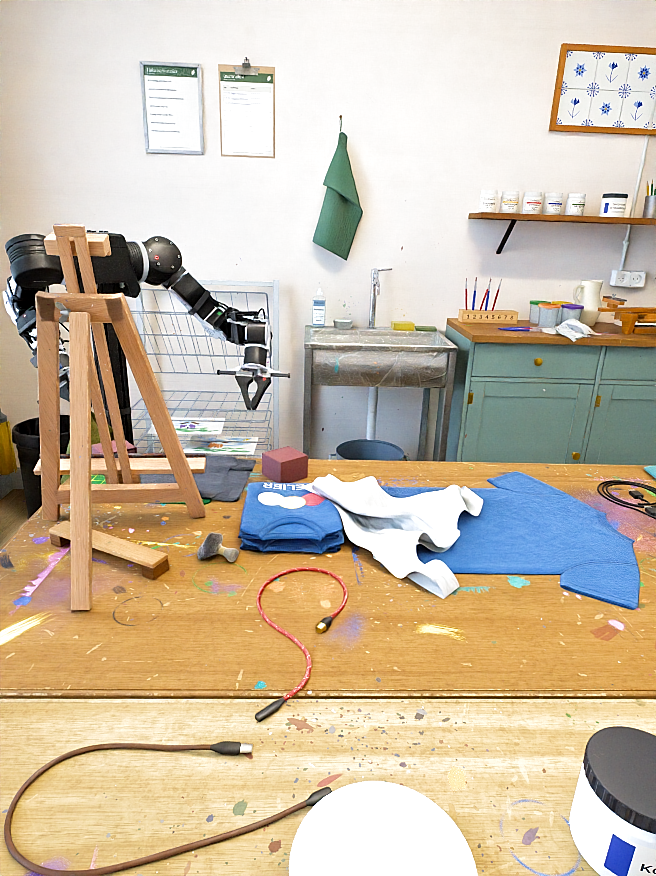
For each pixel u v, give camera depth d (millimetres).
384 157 2401
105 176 2392
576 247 2551
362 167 2412
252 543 987
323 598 869
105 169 2383
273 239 2498
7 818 529
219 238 2489
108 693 681
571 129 2370
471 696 699
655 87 2333
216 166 2392
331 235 2434
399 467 1361
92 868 496
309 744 623
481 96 2336
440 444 2370
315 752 613
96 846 514
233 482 1245
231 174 2405
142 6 2195
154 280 1522
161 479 1213
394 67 2291
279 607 845
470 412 2342
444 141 2388
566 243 2543
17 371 2659
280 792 569
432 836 521
